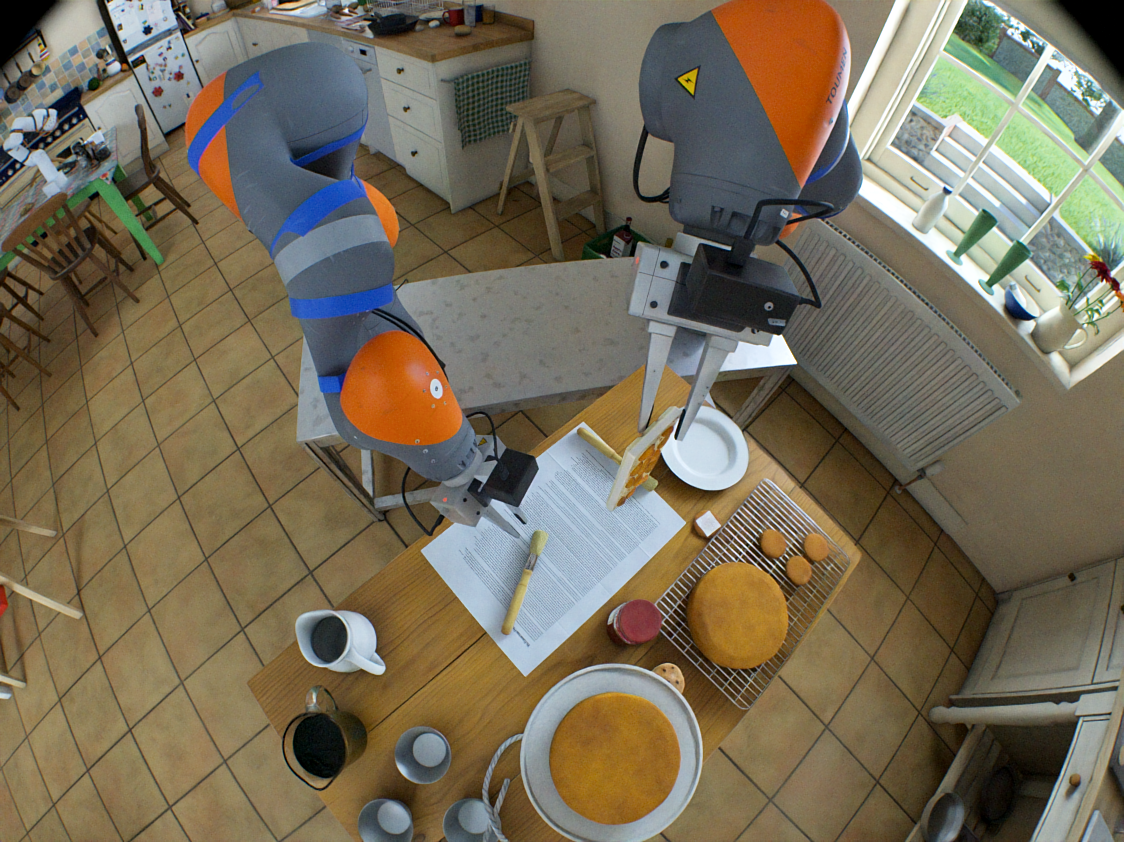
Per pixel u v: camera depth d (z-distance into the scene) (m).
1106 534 1.026
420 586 0.774
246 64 0.307
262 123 0.340
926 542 1.696
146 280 2.046
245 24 2.384
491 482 0.573
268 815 1.171
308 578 1.493
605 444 0.882
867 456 1.840
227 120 0.321
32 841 0.893
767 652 0.715
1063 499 1.150
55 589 1.351
